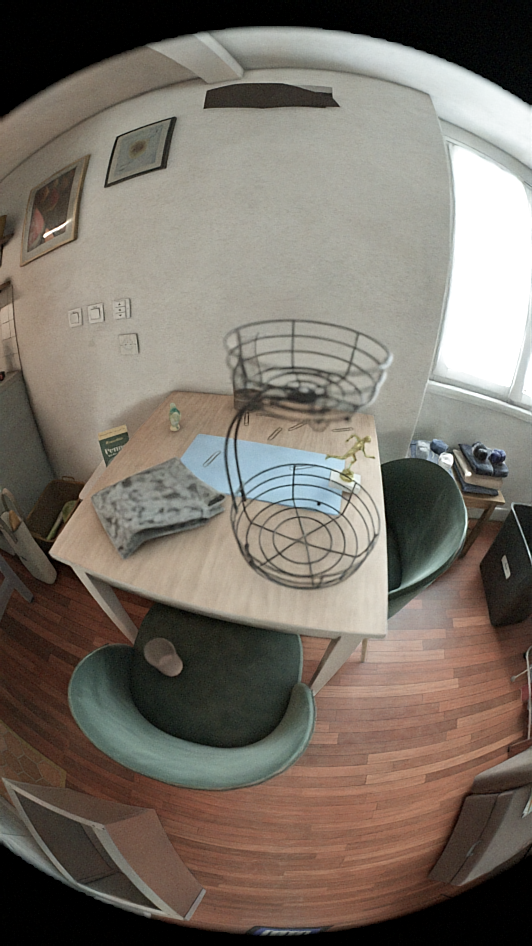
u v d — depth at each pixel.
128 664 0.675
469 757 0.663
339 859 0.300
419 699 0.979
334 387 1.099
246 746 0.538
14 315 0.947
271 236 0.771
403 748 0.803
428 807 0.487
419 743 0.807
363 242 0.740
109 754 0.290
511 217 0.565
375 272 0.803
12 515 0.972
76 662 1.009
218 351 1.066
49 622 1.121
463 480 1.287
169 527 0.678
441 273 0.745
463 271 0.883
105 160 0.458
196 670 0.702
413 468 0.987
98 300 0.942
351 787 0.684
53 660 0.977
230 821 0.539
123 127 0.306
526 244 0.632
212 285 0.904
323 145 0.480
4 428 1.121
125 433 1.163
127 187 0.603
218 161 0.559
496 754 0.608
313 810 0.600
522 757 0.389
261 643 0.774
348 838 0.430
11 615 1.074
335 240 0.753
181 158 0.534
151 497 0.702
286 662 0.732
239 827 0.513
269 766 0.350
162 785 0.646
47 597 1.220
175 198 0.669
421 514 0.948
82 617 1.189
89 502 0.729
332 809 0.596
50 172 0.380
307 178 0.600
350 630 0.530
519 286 0.805
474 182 0.509
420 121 0.238
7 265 0.733
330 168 0.556
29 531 1.210
